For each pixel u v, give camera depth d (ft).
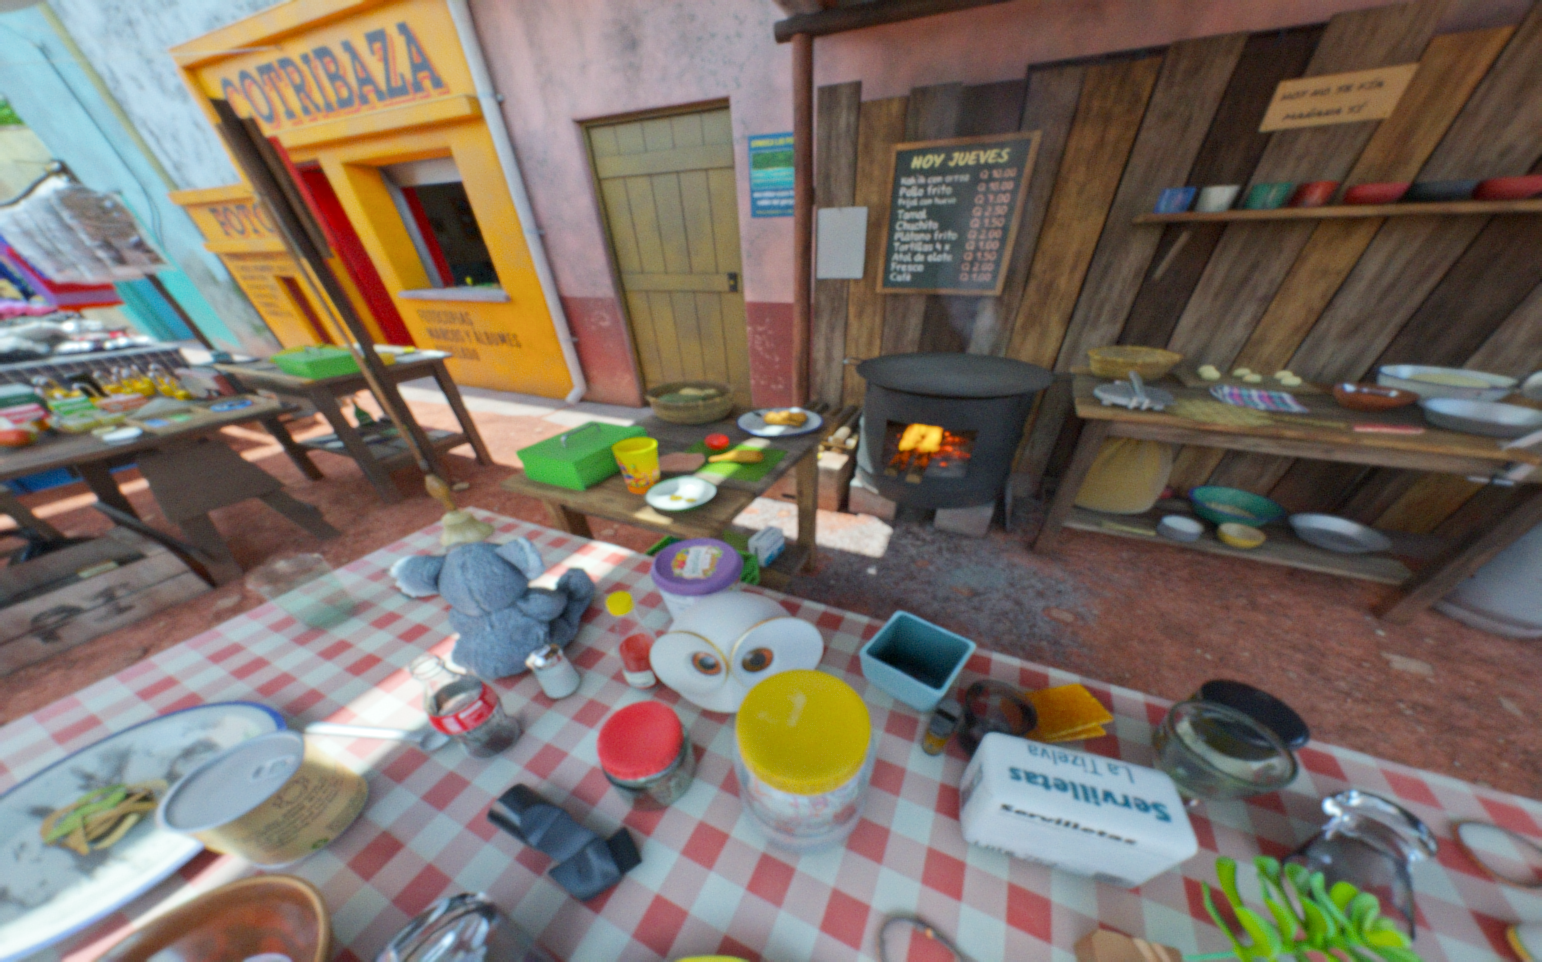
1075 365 6.234
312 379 5.822
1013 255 5.794
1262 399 4.584
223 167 12.323
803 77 5.522
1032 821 1.084
